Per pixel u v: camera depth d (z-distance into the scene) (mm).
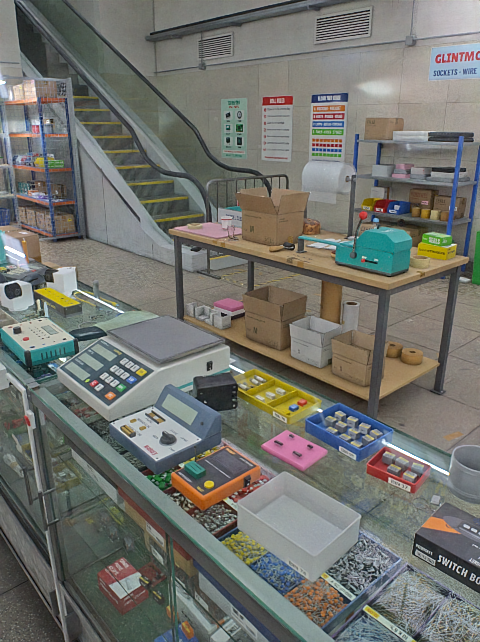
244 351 3785
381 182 6493
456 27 5387
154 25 9137
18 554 1842
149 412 1063
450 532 739
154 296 4998
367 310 4633
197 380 1125
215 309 3933
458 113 5586
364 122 6474
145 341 1244
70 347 1389
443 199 5706
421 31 5671
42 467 1311
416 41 5740
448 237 2855
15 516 1702
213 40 8098
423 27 5644
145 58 9196
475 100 5422
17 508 1741
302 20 6801
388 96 6150
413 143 5491
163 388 1154
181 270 3765
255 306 3338
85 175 7227
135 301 4854
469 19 5272
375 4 5994
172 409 1051
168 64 9095
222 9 7825
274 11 6860
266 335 3351
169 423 1024
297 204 3130
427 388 3253
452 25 5412
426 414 2958
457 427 2828
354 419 1065
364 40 6208
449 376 3410
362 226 6275
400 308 4687
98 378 1168
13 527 1796
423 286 5336
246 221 3269
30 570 1755
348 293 5103
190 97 8857
